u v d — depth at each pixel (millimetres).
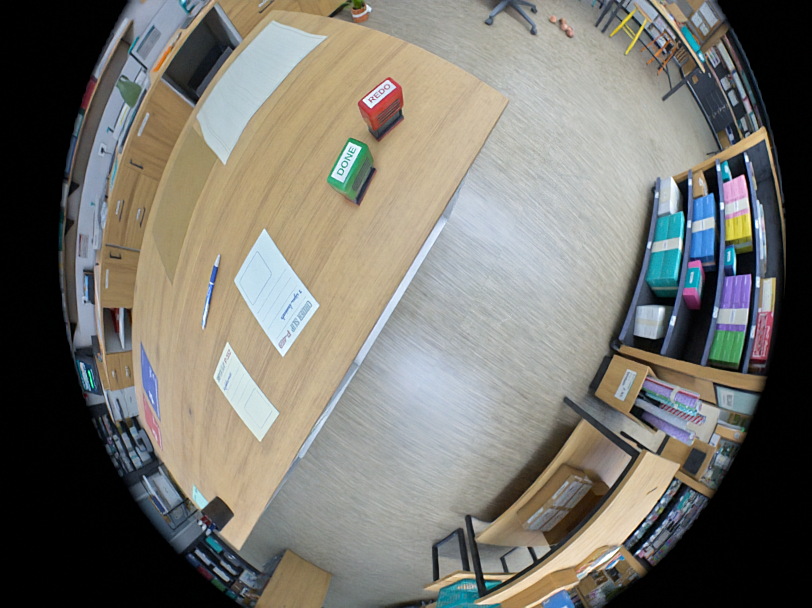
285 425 263
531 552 748
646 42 1528
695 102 1471
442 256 1191
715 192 585
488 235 1202
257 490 239
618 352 1118
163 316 275
